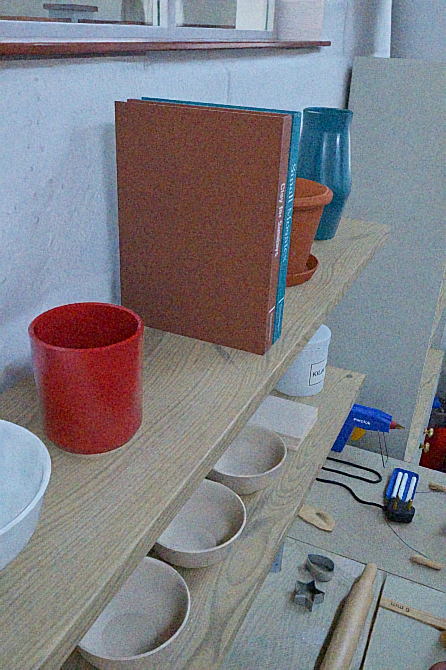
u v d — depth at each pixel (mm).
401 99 1362
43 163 552
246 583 746
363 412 1543
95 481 447
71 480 447
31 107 524
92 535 400
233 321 628
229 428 516
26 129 522
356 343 1639
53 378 437
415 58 1398
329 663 1037
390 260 1513
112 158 645
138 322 467
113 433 462
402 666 1071
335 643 1073
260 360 620
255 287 602
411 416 1654
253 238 582
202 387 570
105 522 411
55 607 350
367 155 1439
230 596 728
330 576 1242
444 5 1320
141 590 701
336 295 790
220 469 920
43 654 324
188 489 459
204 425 515
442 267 1467
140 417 486
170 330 666
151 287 655
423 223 1446
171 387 567
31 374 578
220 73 826
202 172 578
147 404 540
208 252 608
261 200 564
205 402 547
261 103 979
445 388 3180
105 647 652
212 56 803
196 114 558
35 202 553
